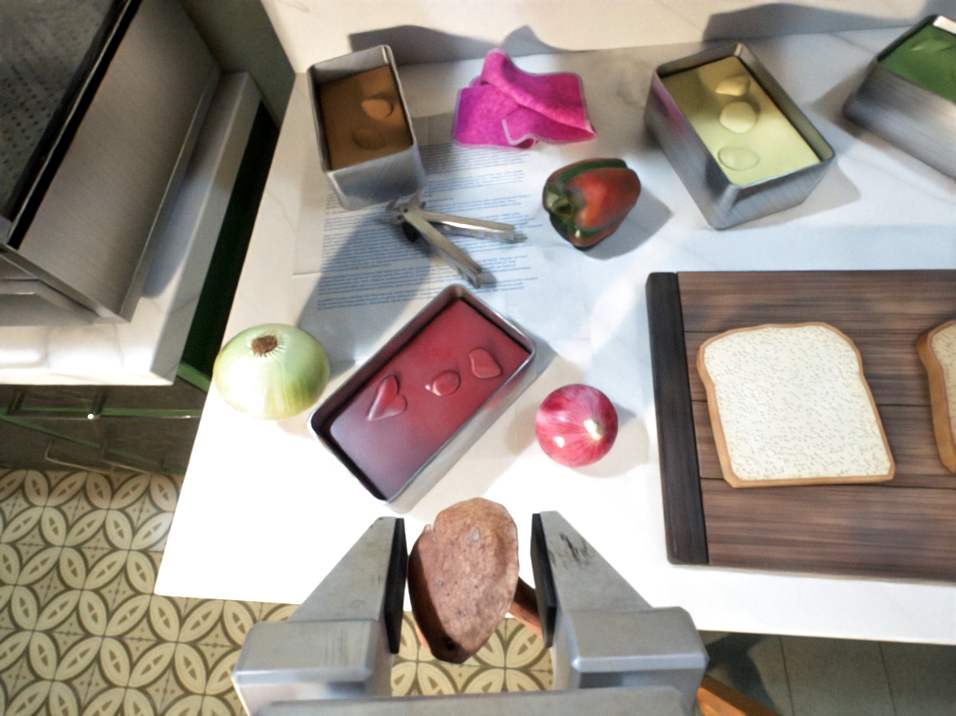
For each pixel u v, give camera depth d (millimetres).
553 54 625
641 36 600
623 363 451
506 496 416
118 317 503
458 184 556
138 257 526
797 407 383
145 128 535
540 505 410
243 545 425
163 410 748
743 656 1095
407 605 392
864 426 372
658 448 412
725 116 482
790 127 472
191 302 570
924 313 414
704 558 361
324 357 442
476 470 428
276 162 606
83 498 1428
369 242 538
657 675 90
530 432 434
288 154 609
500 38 611
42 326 547
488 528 120
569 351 460
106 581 1325
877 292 426
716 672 1089
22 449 1089
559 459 387
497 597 109
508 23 594
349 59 577
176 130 581
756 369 399
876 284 429
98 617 1290
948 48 483
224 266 639
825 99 545
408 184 539
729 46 511
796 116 469
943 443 367
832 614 356
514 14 584
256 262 547
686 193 517
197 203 594
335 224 554
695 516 373
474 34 608
